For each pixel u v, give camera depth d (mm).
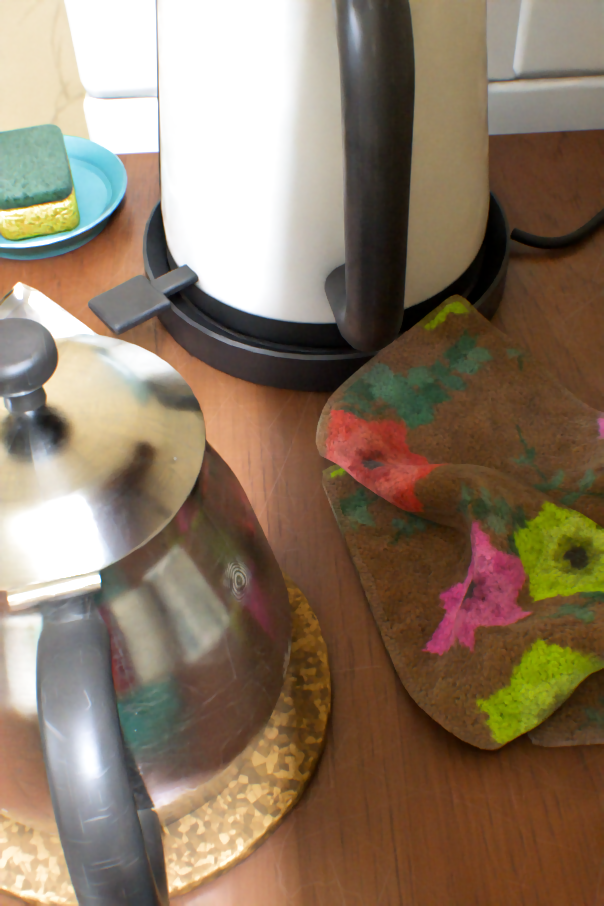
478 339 485
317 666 395
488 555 393
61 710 250
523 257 552
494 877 352
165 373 306
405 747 382
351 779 375
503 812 366
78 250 570
